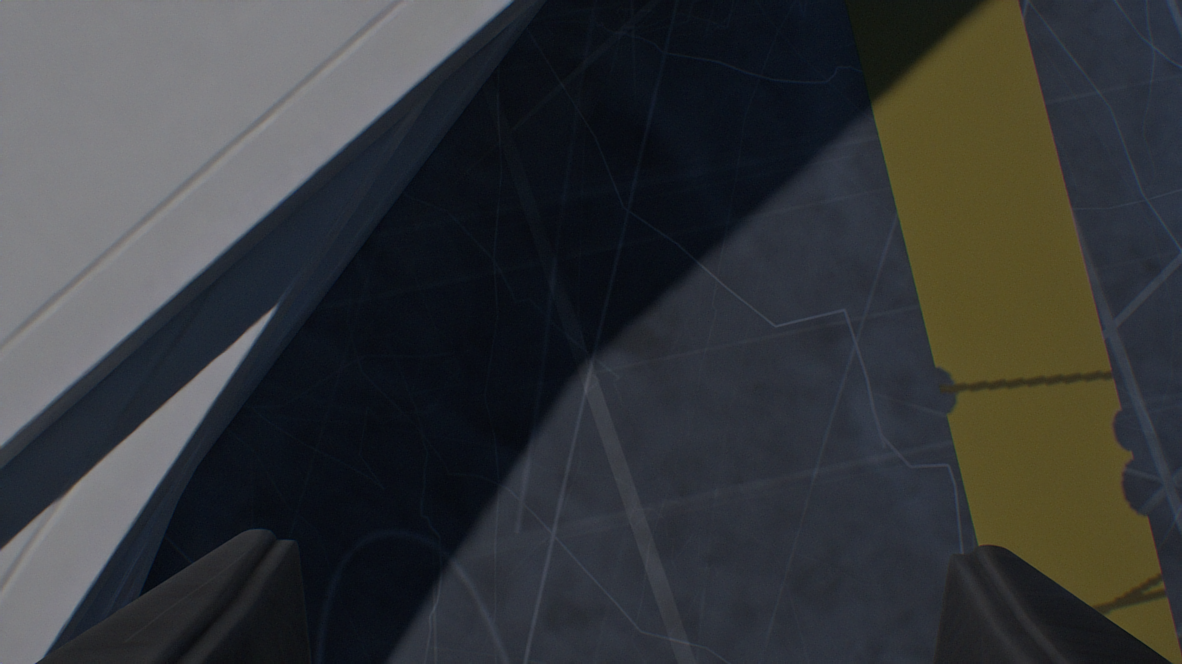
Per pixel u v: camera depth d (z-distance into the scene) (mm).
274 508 315
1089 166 327
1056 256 324
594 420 319
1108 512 320
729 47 326
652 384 320
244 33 268
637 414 319
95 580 271
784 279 322
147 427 273
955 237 324
